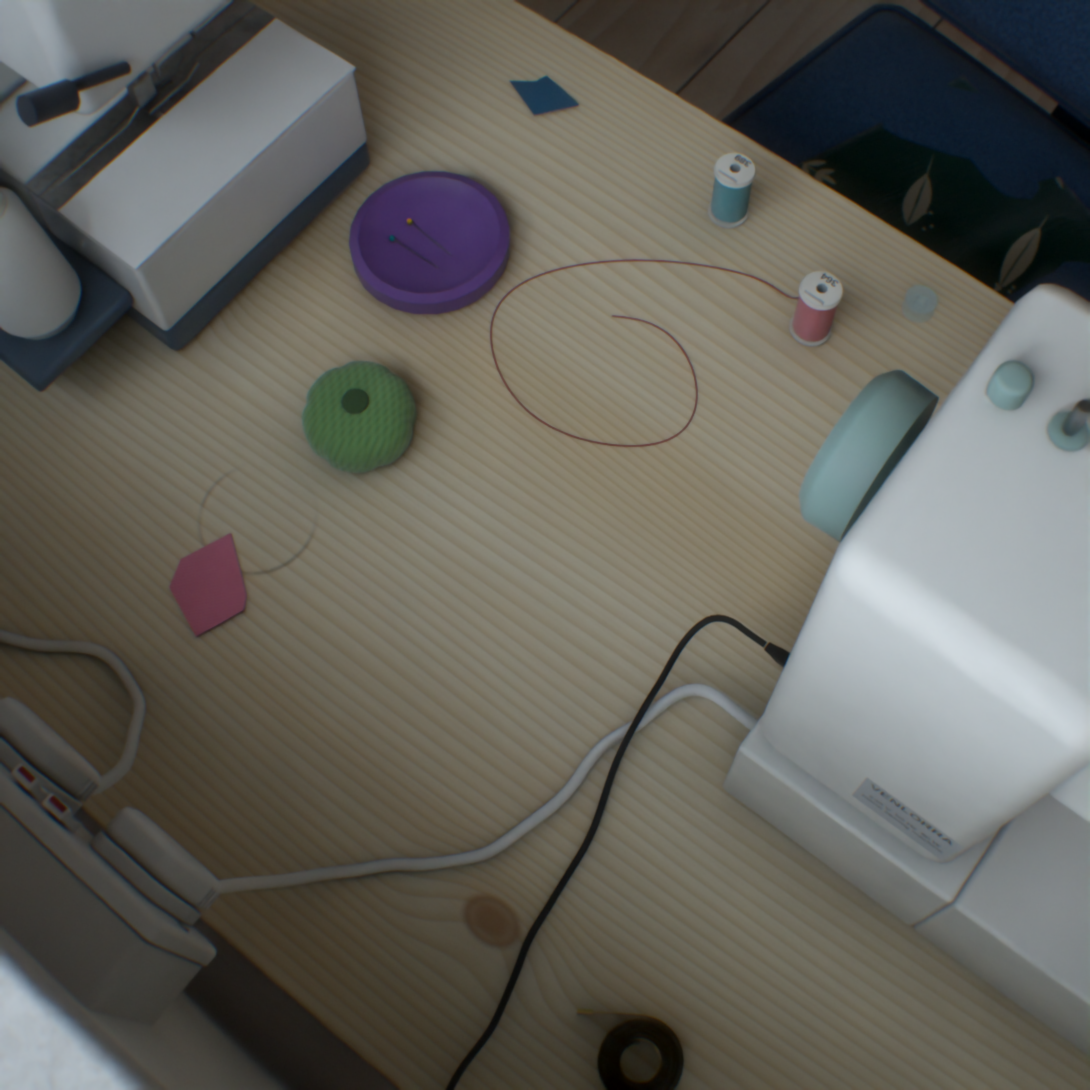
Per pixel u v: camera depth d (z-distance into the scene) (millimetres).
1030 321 475
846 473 498
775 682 736
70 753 537
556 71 906
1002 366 452
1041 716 423
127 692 725
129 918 472
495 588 755
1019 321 476
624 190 866
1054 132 1236
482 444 790
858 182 1200
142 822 514
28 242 684
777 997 669
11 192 677
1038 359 467
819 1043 660
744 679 737
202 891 528
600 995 668
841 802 622
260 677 731
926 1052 659
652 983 671
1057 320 473
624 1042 659
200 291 784
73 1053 333
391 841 697
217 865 689
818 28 1889
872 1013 667
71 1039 335
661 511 776
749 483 784
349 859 693
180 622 742
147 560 756
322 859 692
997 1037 662
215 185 742
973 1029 664
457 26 921
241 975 1029
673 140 883
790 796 636
